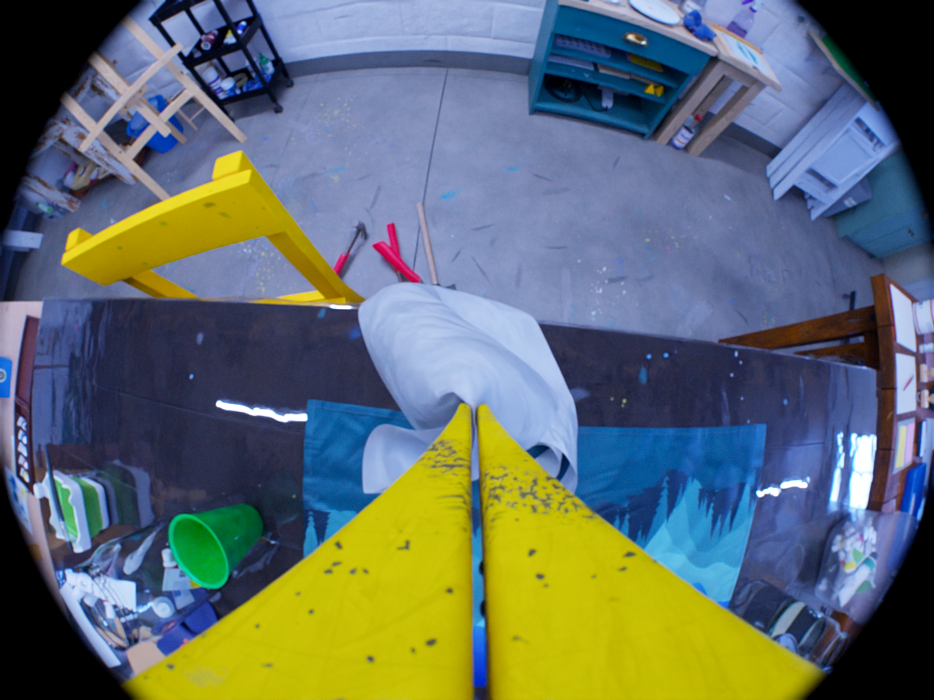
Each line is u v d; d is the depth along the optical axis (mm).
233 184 287
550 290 1160
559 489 54
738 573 339
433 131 1218
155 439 334
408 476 59
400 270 1065
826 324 627
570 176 1216
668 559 341
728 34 647
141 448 331
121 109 587
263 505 334
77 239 271
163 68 889
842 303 1242
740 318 1185
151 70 575
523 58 1170
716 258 1209
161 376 344
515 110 1246
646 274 1183
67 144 863
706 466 356
